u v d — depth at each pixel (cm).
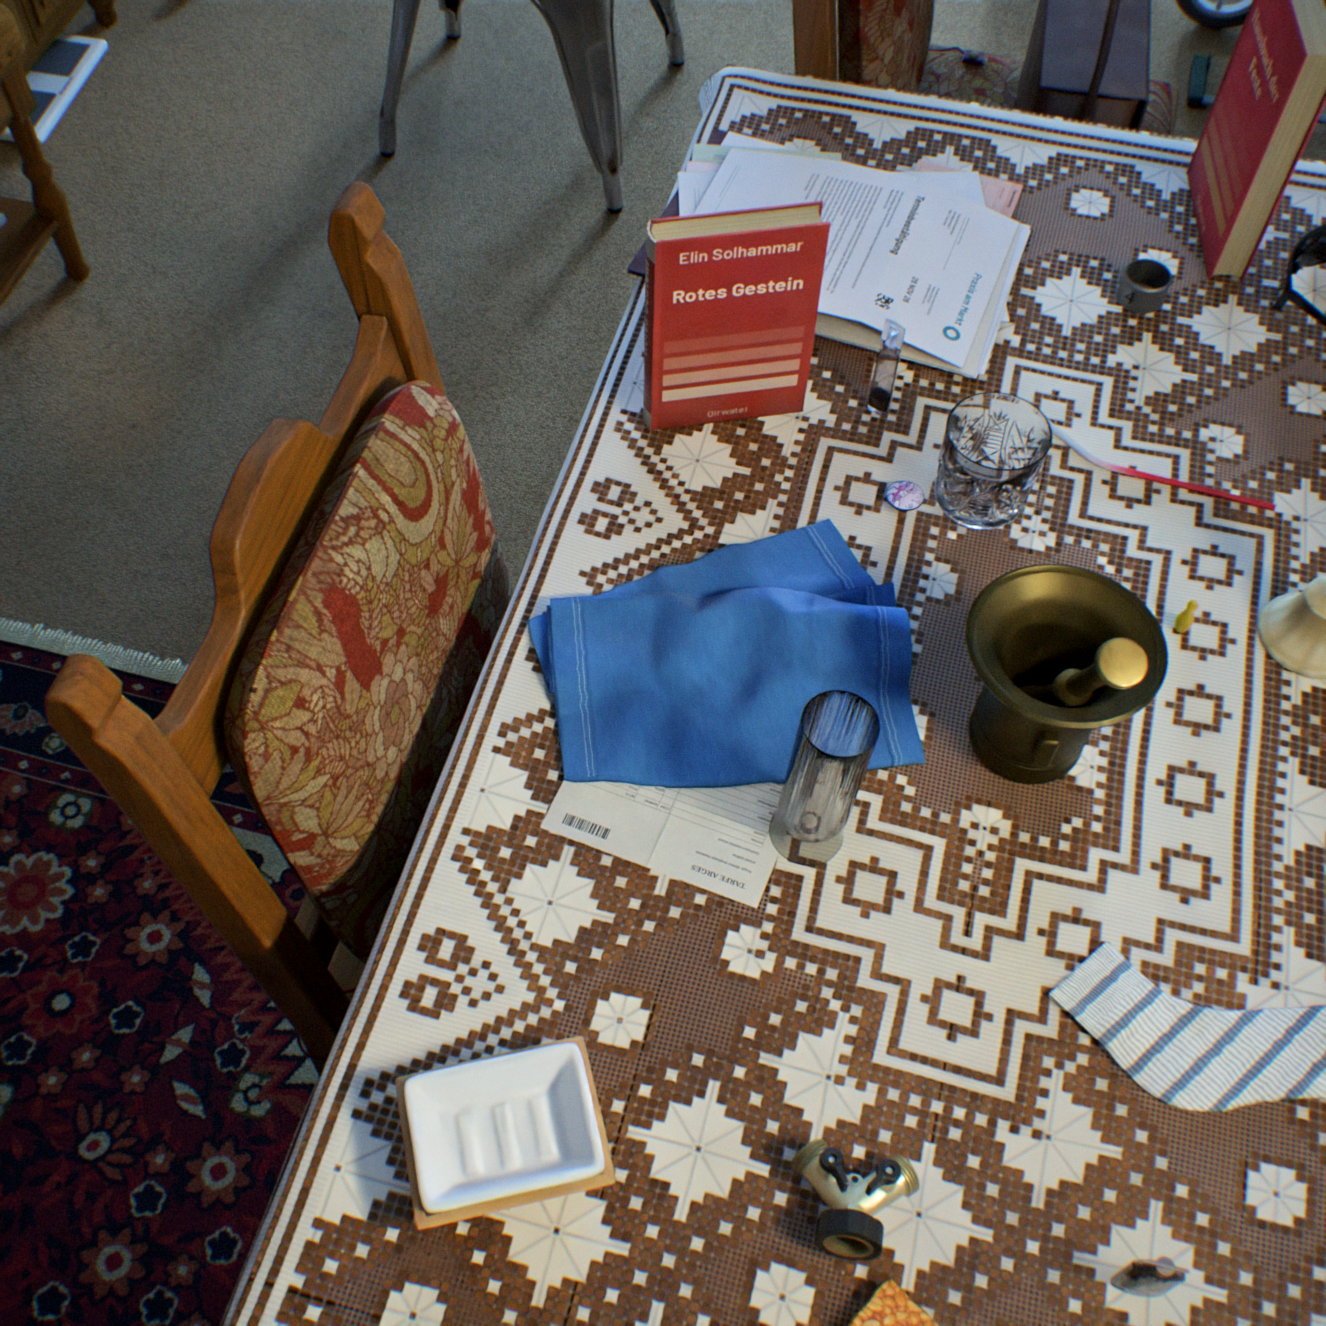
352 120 274.1
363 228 112.9
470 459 123.1
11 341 243.2
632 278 251.7
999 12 292.8
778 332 124.9
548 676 117.9
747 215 116.8
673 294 119.4
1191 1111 100.0
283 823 107.7
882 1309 91.7
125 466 228.8
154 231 257.7
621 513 127.8
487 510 129.2
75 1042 179.1
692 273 117.8
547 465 229.2
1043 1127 99.4
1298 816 112.1
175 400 236.3
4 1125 173.7
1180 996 104.3
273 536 107.9
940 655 120.0
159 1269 165.1
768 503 128.3
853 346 138.6
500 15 291.7
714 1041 102.6
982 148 154.0
